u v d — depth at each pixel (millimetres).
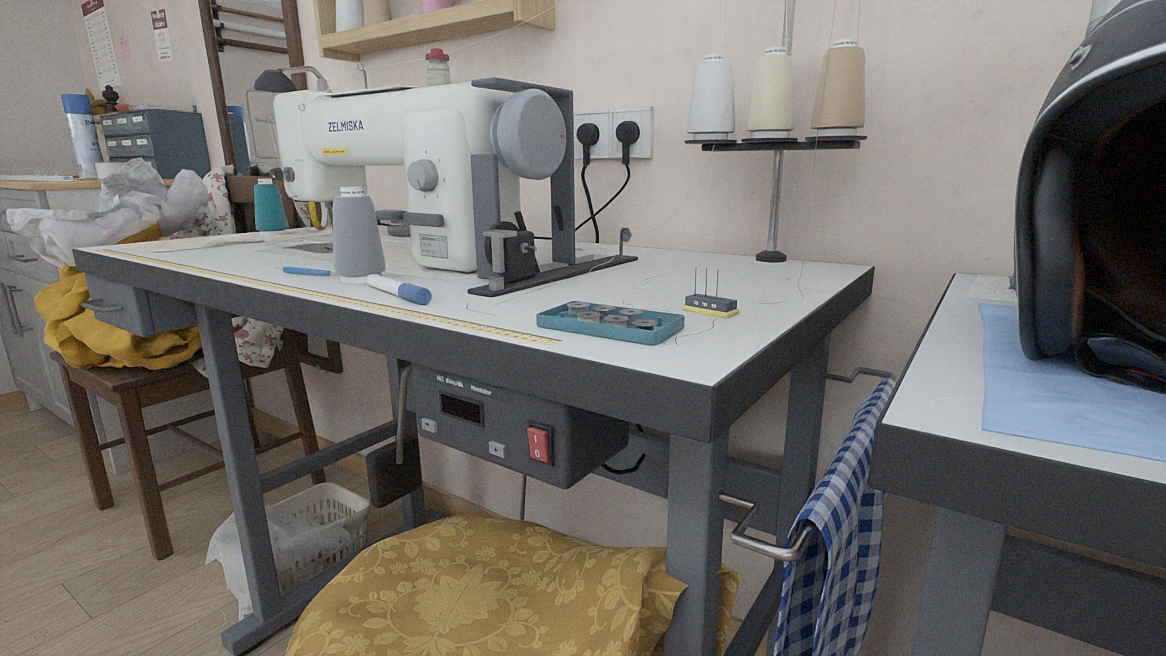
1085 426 312
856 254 850
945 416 328
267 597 1135
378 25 1166
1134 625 648
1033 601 699
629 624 501
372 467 804
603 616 536
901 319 835
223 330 998
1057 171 365
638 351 445
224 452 1056
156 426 1839
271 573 1134
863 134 810
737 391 410
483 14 1014
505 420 506
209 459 1862
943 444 304
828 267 805
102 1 2051
